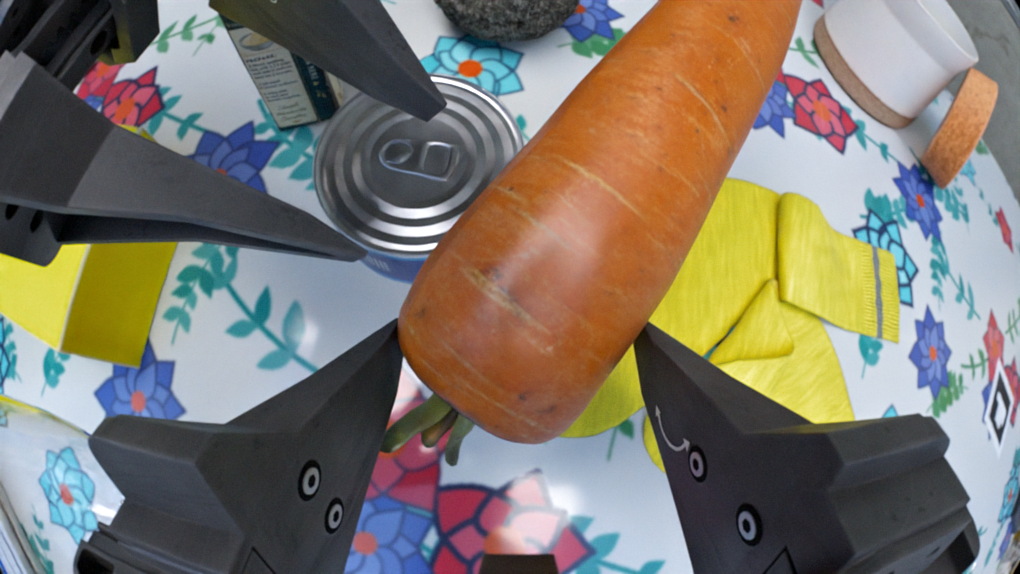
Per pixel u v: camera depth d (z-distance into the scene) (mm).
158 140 203
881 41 212
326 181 164
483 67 231
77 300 124
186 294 183
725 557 72
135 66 216
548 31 216
